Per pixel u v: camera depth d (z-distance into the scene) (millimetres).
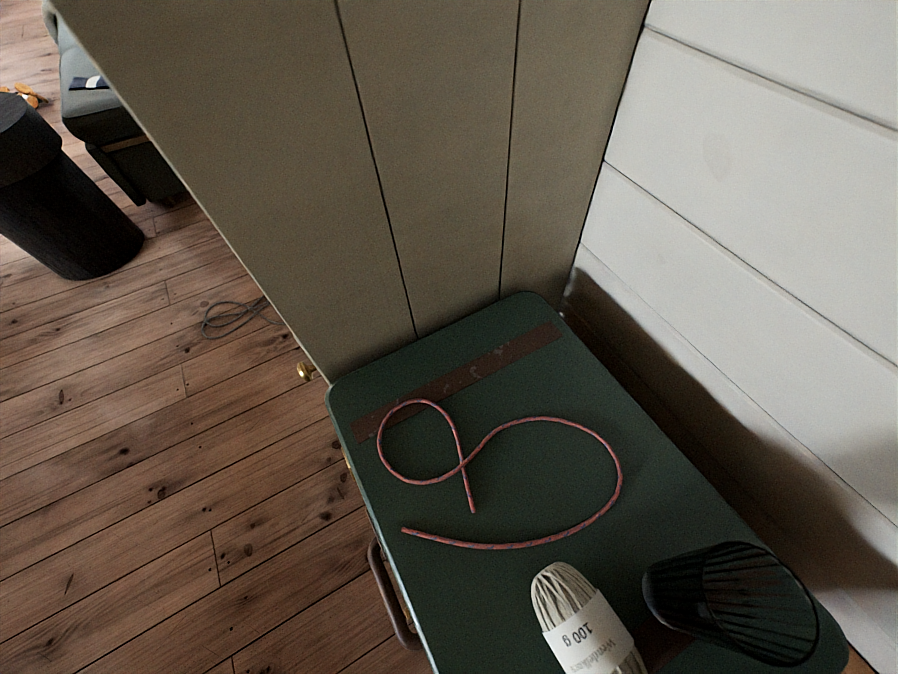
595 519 426
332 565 981
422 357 554
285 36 257
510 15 316
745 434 500
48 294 1543
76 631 942
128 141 1565
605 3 350
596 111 437
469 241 494
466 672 366
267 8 243
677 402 588
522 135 411
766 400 451
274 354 1334
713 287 446
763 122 334
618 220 529
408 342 595
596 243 591
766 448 482
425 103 334
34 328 1454
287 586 962
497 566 410
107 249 1539
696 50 358
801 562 517
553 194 506
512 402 509
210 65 249
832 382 379
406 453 481
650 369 610
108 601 969
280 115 288
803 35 292
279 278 393
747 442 503
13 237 1390
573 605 339
